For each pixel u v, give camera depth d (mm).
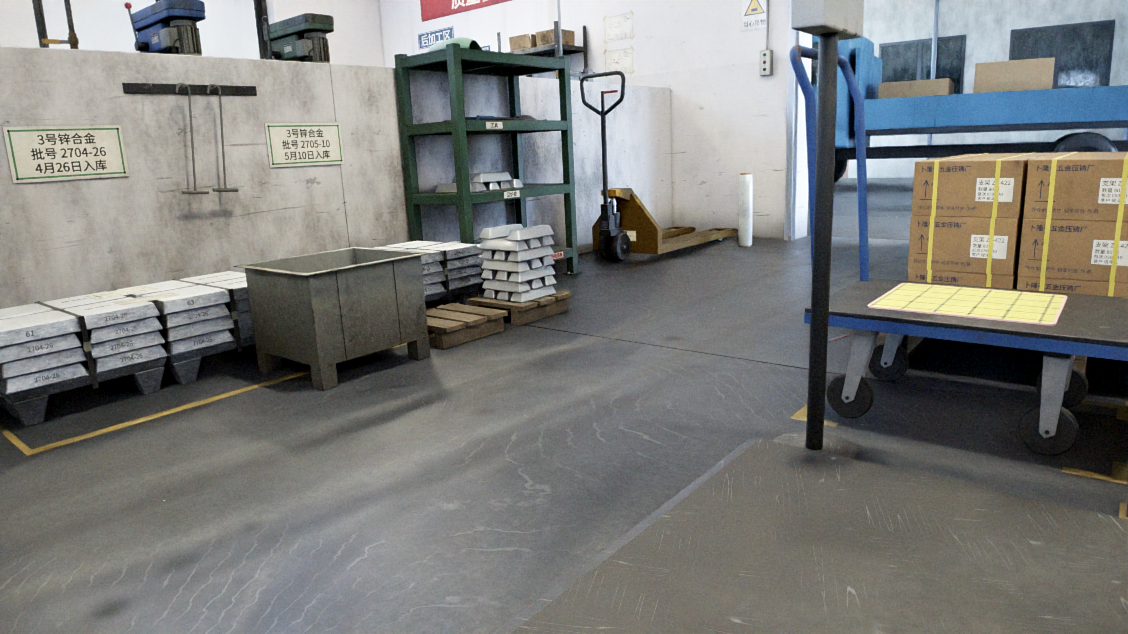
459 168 3512
